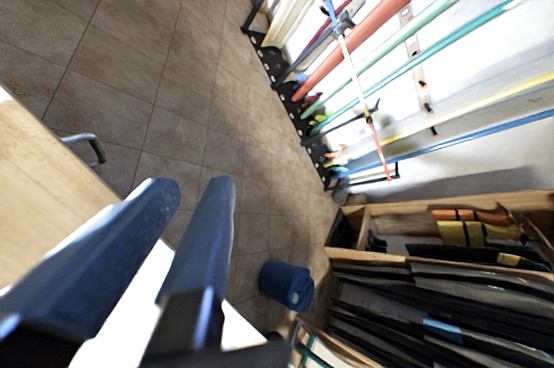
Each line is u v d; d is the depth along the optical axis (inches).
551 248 45.01
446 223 59.28
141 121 35.01
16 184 4.54
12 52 24.80
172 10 45.00
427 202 69.67
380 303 65.73
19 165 4.63
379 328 46.37
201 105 45.94
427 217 73.41
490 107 55.48
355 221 98.63
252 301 45.96
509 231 50.34
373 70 70.80
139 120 34.79
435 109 57.20
